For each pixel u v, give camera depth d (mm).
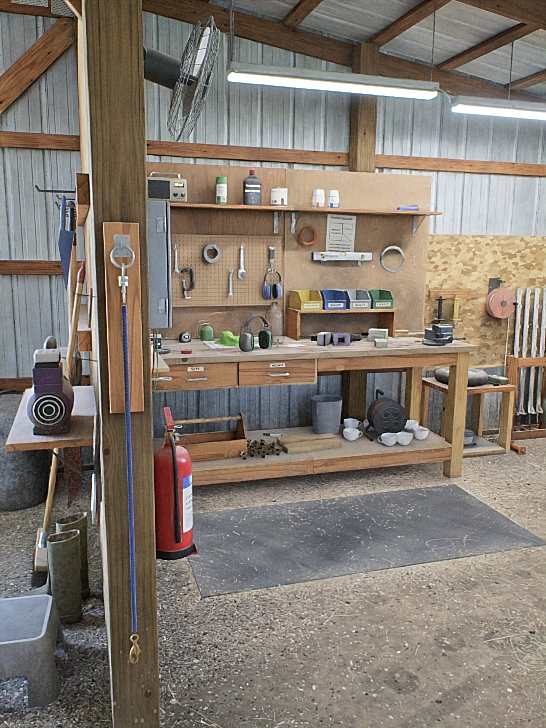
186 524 2199
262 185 4125
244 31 4069
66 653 2352
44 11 3713
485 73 4566
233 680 2217
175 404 4412
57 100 3855
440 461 4543
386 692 2165
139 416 1758
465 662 2328
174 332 4123
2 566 2986
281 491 3945
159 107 4040
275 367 3666
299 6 3832
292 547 3203
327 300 4389
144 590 1853
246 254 4152
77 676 2228
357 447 4067
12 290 3974
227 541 3260
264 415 4625
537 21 3272
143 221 1669
